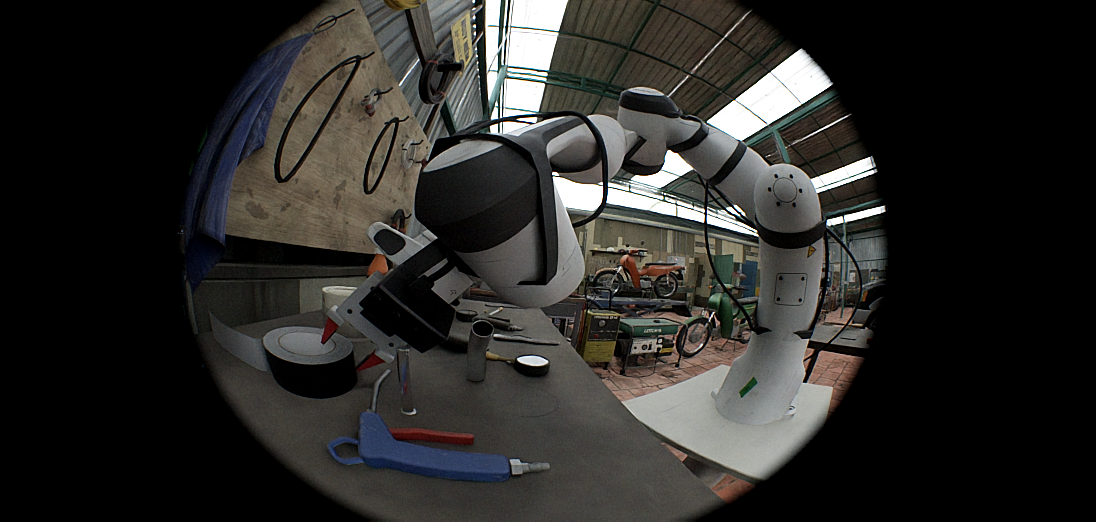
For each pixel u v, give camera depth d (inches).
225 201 4.05
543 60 106.01
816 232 5.18
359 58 10.47
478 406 8.58
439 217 5.22
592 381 12.28
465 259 6.90
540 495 3.15
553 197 6.03
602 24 67.09
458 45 41.23
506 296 8.25
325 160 15.10
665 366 80.29
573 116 9.56
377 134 22.29
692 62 75.23
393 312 5.81
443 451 4.31
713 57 62.90
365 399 6.70
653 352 78.32
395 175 30.27
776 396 5.25
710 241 267.12
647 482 3.19
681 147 13.60
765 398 5.69
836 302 145.74
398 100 23.47
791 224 5.98
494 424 7.27
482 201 4.93
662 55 79.33
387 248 8.50
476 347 10.99
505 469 3.91
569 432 6.98
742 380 7.84
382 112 21.29
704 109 113.40
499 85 105.68
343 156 17.60
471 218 5.07
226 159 3.27
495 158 4.98
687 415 8.59
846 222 125.17
